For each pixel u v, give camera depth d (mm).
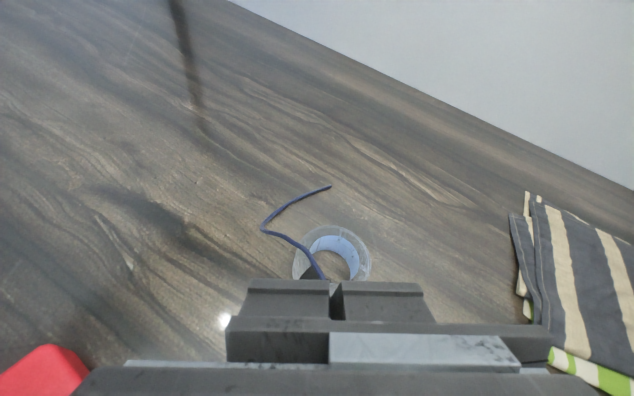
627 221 358
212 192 263
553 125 406
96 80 331
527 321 242
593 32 328
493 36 377
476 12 371
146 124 302
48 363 147
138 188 251
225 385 51
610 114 366
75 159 257
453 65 423
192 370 53
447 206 312
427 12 399
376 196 301
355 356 58
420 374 54
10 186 229
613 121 368
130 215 233
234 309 203
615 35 320
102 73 341
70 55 351
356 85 442
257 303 79
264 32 497
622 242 324
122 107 311
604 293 267
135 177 257
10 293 183
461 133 413
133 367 54
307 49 488
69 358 155
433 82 453
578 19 327
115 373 52
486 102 432
